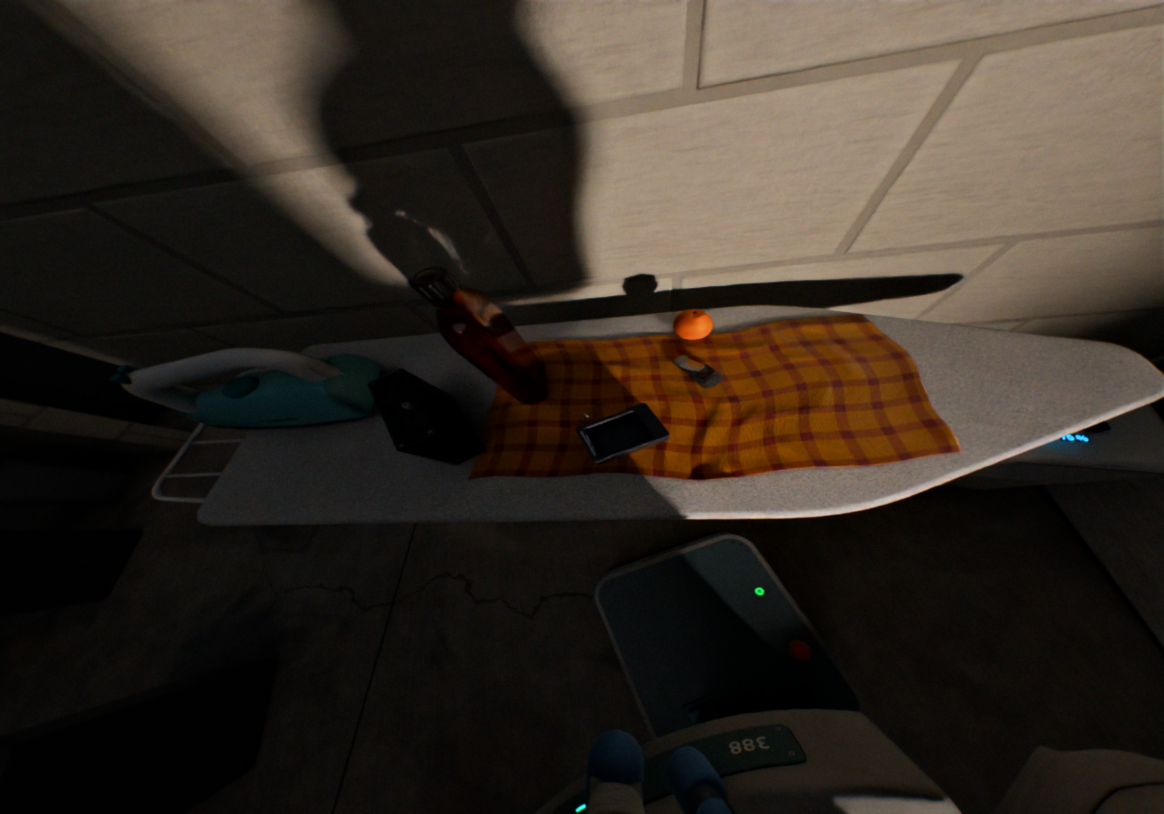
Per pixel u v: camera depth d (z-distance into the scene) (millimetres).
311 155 317
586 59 253
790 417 357
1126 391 324
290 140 303
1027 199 372
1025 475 771
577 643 960
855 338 400
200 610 1161
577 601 1017
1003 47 251
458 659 979
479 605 1048
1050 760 145
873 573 952
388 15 229
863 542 996
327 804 850
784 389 377
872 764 187
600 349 448
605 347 448
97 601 1232
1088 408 321
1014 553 932
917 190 359
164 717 789
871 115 292
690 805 148
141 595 1221
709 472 337
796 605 747
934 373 363
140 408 1641
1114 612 840
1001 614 867
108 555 1260
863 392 361
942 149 319
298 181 340
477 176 339
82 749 675
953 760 747
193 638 1114
